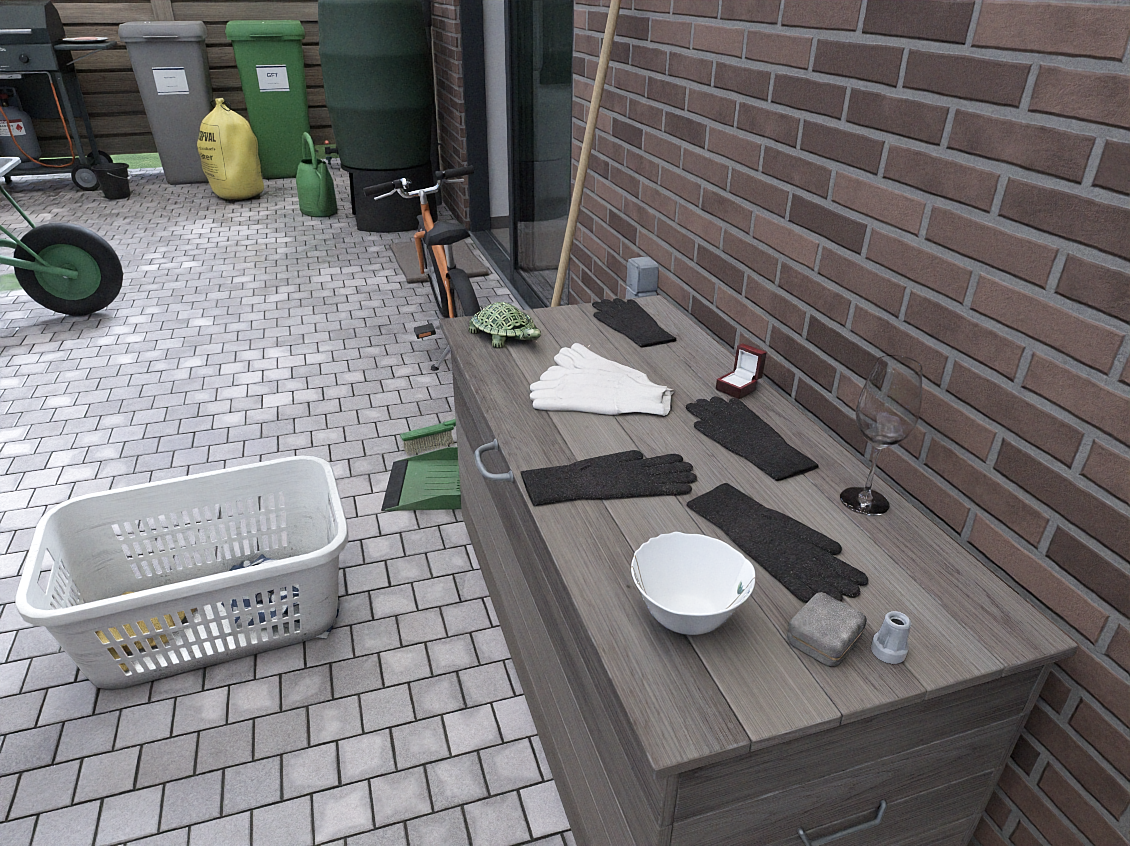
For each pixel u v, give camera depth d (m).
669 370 1.524
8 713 1.498
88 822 1.307
